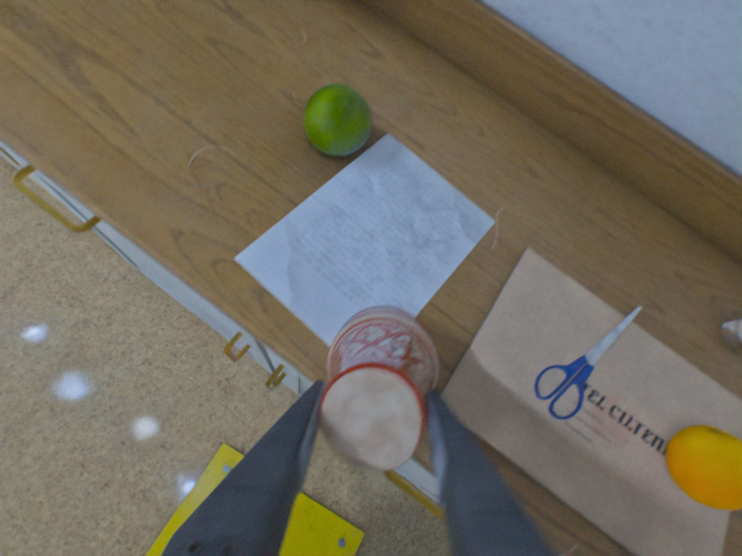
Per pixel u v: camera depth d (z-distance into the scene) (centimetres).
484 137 47.4
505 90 49.6
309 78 45.1
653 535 33.3
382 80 47.4
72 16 41.4
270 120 41.7
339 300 35.8
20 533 91.9
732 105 38.5
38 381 103.9
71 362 107.1
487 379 35.5
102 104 38.3
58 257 116.6
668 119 42.6
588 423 35.9
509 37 44.5
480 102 49.6
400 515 109.9
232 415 110.5
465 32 47.0
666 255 46.4
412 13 49.2
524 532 11.2
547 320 39.1
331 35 48.5
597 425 36.0
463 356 36.1
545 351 37.8
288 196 38.7
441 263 39.5
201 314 98.3
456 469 13.7
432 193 42.6
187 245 34.8
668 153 43.8
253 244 36.1
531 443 34.1
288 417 16.1
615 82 43.0
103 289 115.8
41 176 59.8
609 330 40.2
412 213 41.0
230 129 40.3
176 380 110.8
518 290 39.7
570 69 43.2
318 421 18.0
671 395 38.9
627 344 40.0
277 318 34.0
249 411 111.8
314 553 101.4
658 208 49.1
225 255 35.1
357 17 50.7
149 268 82.5
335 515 105.5
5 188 120.9
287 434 14.9
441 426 16.4
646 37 38.4
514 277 40.2
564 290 40.9
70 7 41.8
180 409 108.3
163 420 106.5
